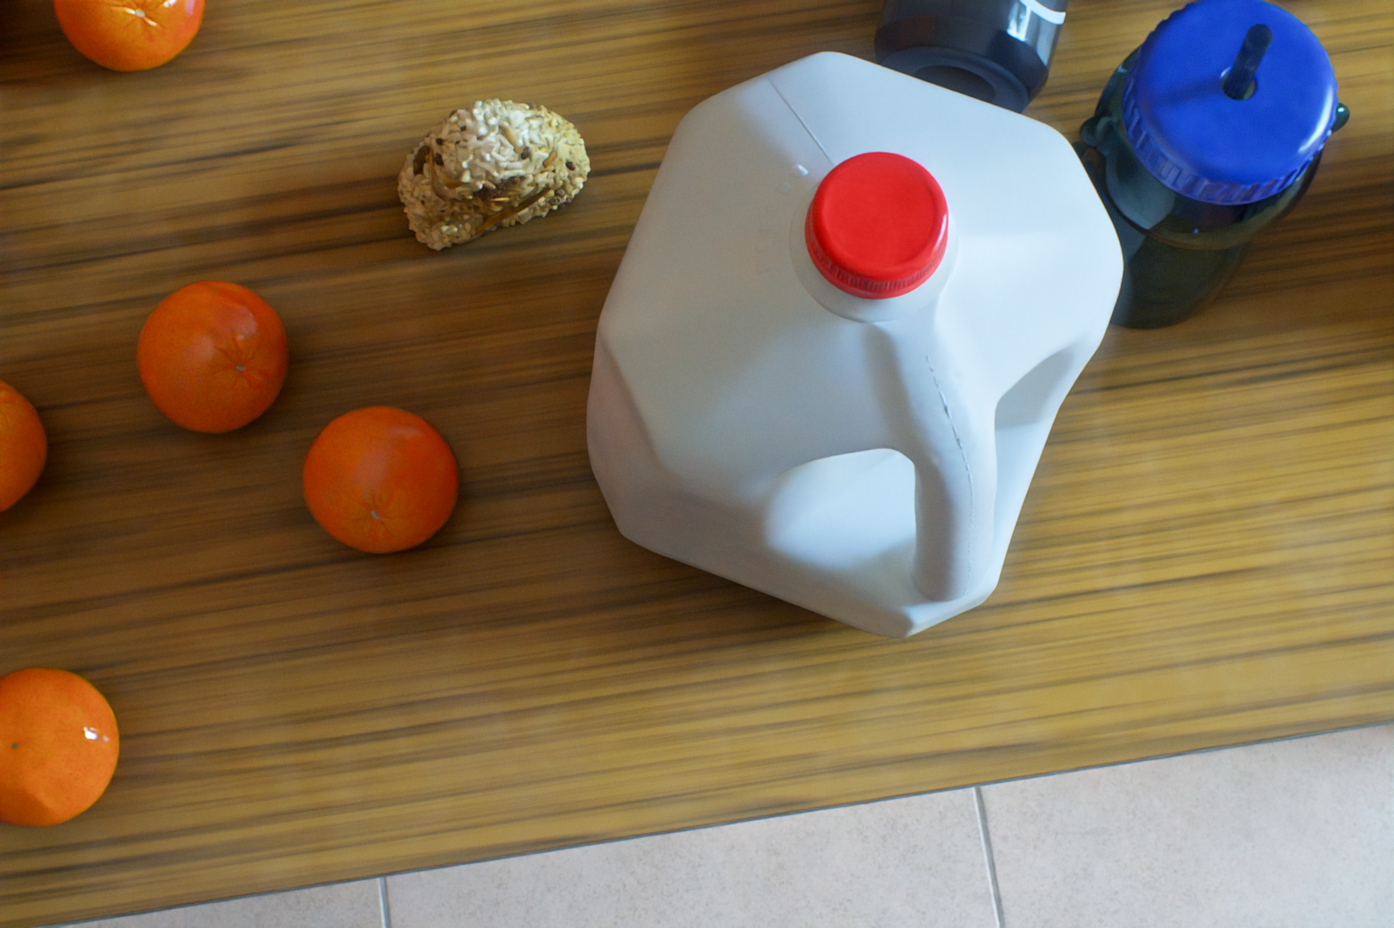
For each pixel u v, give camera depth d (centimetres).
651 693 79.1
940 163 60.3
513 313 82.6
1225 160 66.6
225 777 78.7
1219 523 80.2
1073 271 61.8
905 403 59.1
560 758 78.6
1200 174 66.9
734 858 152.2
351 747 78.9
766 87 63.3
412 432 76.5
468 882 152.2
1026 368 60.9
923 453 59.5
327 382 82.1
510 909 151.7
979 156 61.2
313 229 83.5
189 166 84.2
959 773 78.2
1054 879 151.4
